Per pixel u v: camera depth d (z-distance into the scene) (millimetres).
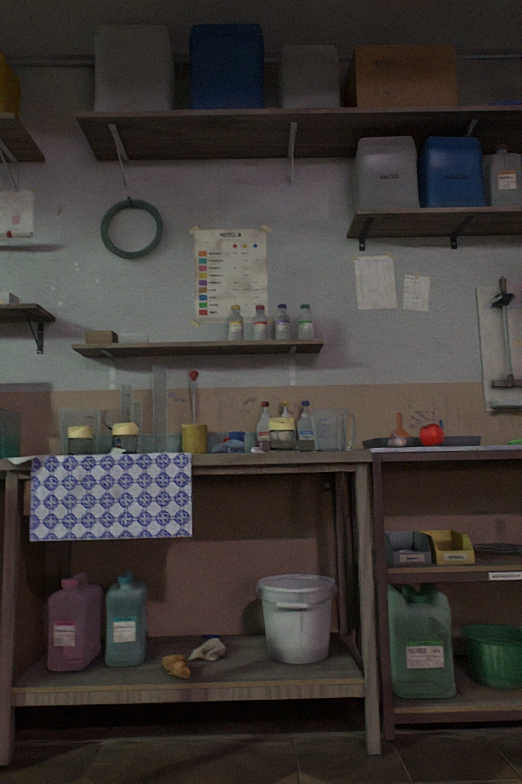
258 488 2274
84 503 1692
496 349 2339
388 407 2320
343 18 2340
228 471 1742
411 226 2302
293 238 2407
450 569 1794
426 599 1860
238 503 2266
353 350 2349
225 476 2279
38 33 2382
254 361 2339
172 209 2419
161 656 1912
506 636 2047
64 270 2381
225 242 2400
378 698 1819
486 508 2272
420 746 1699
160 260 2390
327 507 2267
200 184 2434
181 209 2419
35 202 2417
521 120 2221
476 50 2525
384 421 2312
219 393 2321
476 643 1916
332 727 1836
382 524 1809
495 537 2258
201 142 2320
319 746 1713
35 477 1702
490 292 2369
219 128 2228
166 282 2378
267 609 1864
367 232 2340
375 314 2369
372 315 2368
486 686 1891
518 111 2164
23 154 2377
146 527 1685
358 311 2370
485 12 2326
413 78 2181
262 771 1579
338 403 2320
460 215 2211
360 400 2322
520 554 2004
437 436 1870
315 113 2148
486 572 1794
